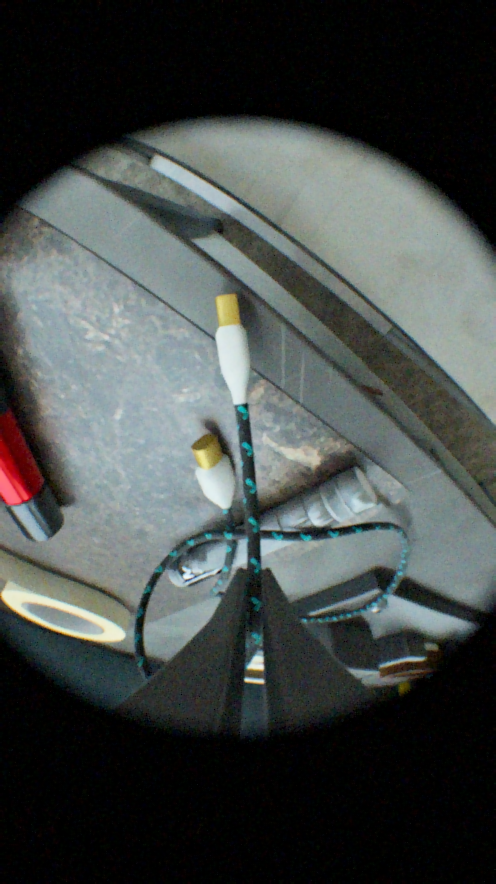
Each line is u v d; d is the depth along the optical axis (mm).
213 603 215
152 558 172
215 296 78
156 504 137
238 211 643
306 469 117
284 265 833
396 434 104
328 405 98
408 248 125
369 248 127
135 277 75
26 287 76
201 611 229
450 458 952
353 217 120
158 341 86
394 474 117
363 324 928
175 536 154
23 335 86
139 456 117
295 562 167
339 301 888
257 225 661
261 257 823
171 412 102
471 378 165
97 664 360
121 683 360
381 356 993
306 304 902
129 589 208
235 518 141
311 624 192
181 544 131
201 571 142
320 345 734
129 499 136
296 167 109
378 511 132
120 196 63
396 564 166
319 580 181
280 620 56
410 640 215
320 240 127
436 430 1180
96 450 116
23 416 107
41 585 192
